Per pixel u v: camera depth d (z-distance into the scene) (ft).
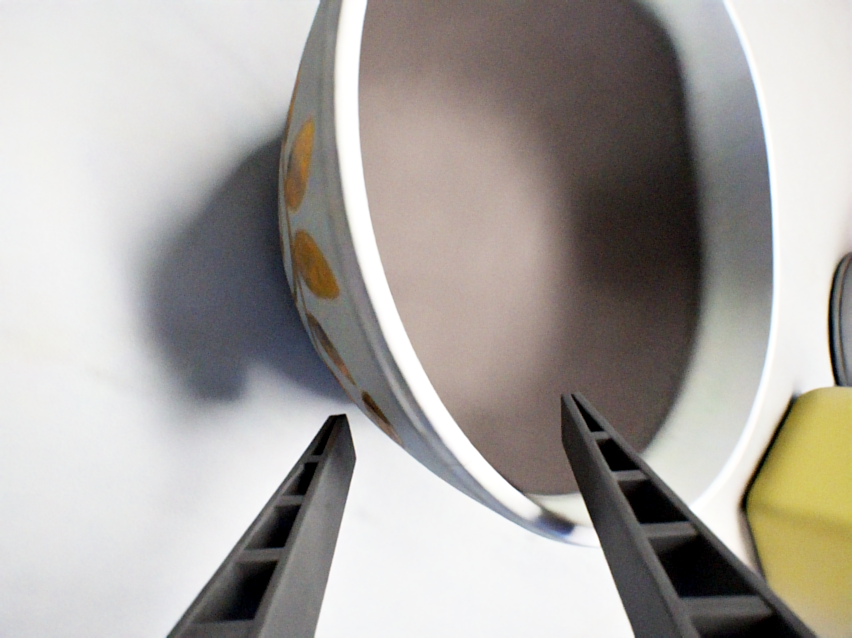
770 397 1.143
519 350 0.584
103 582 0.365
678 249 0.533
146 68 0.394
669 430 0.445
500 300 0.580
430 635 0.540
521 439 0.469
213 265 0.418
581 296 0.600
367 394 0.260
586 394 0.523
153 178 0.394
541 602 0.649
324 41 0.207
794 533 0.923
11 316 0.339
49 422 0.349
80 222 0.364
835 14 1.554
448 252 0.536
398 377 0.215
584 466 0.275
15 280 0.341
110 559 0.368
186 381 0.402
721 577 0.192
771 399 1.146
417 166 0.513
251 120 0.443
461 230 0.548
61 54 0.362
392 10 0.367
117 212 0.378
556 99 0.529
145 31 0.395
